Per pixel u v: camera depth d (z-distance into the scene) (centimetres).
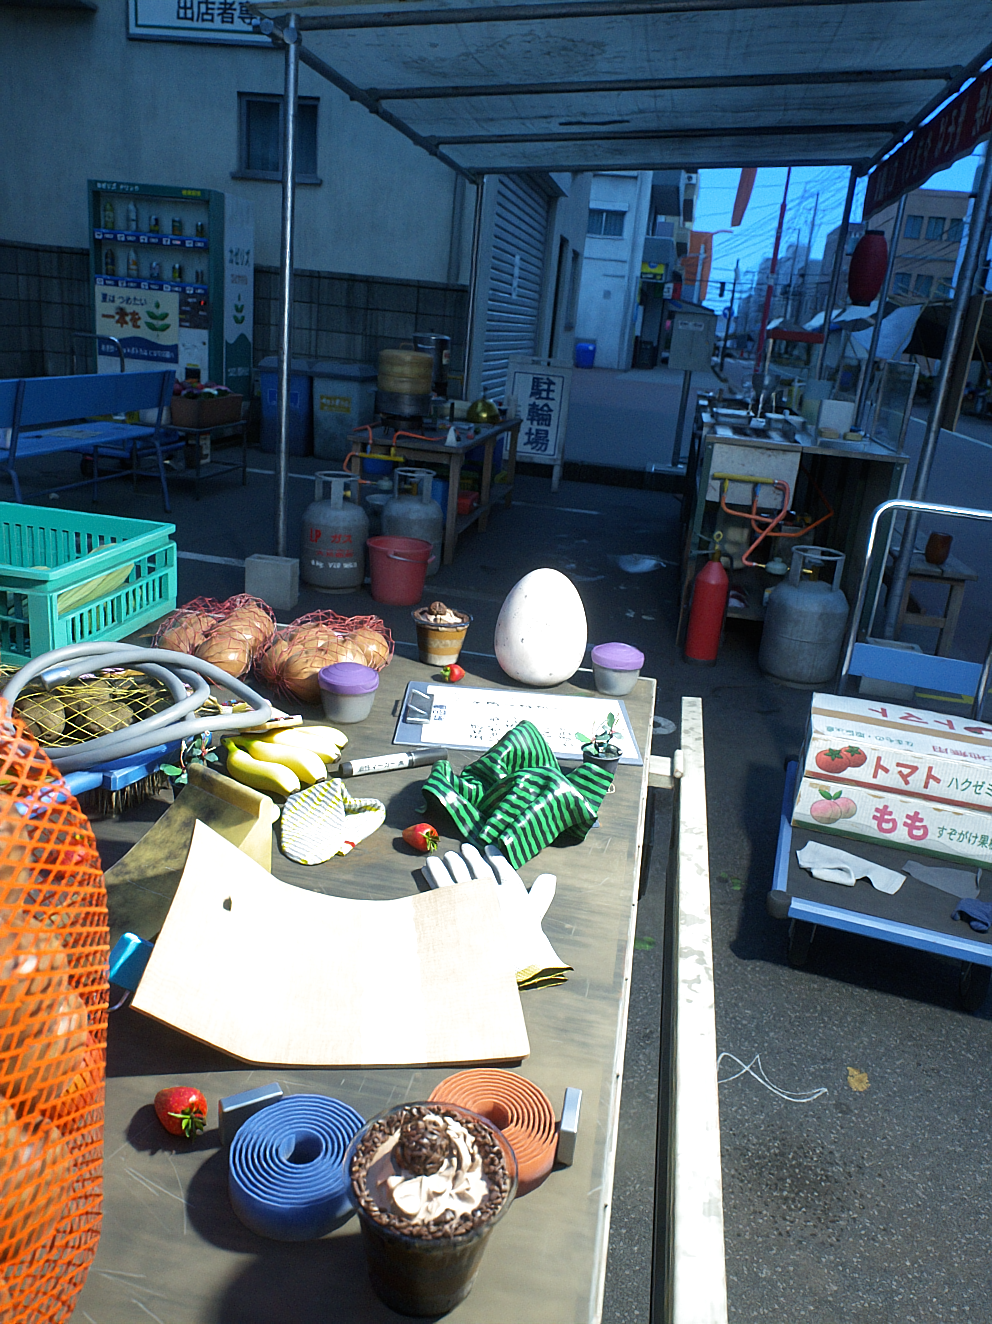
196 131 818.3
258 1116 64.3
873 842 212.3
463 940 85.3
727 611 399.5
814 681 367.7
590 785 107.9
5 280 801.7
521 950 84.7
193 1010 71.0
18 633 135.6
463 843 104.7
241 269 779.3
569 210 1300.5
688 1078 79.1
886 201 562.4
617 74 425.2
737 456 383.0
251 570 399.7
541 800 102.0
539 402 747.2
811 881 195.4
